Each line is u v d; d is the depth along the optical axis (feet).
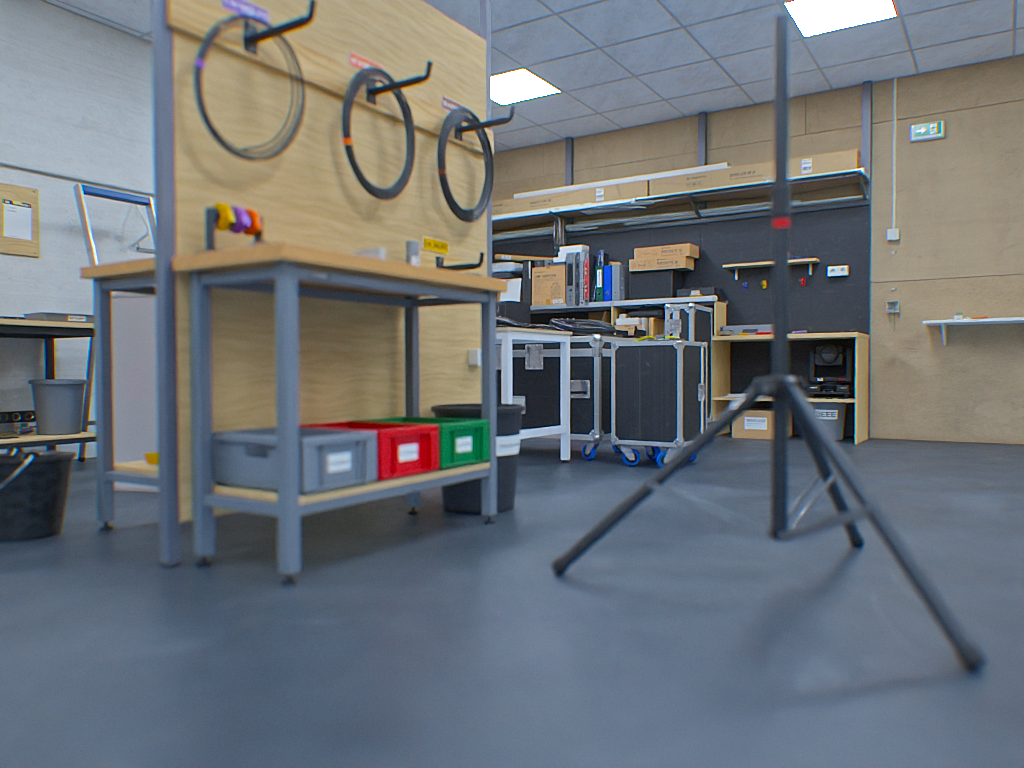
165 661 4.720
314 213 8.395
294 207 8.159
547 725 3.855
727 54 17.589
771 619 5.471
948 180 18.488
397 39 9.508
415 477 7.705
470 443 8.520
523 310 22.765
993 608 5.704
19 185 14.624
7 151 14.442
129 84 16.436
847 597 5.990
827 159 19.122
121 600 5.976
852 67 18.375
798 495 10.801
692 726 3.839
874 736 3.729
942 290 18.606
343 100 8.745
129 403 11.344
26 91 14.712
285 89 8.042
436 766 3.461
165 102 6.897
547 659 4.732
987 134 18.041
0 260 14.360
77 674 4.523
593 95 20.196
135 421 11.334
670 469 6.417
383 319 9.344
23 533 8.046
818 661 4.685
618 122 22.416
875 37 16.712
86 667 4.629
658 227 22.151
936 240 18.652
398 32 9.523
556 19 15.795
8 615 5.619
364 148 9.039
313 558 7.286
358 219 8.967
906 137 18.951
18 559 7.287
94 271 8.390
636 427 13.824
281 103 7.999
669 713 3.985
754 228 20.730
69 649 4.929
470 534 8.322
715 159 21.519
